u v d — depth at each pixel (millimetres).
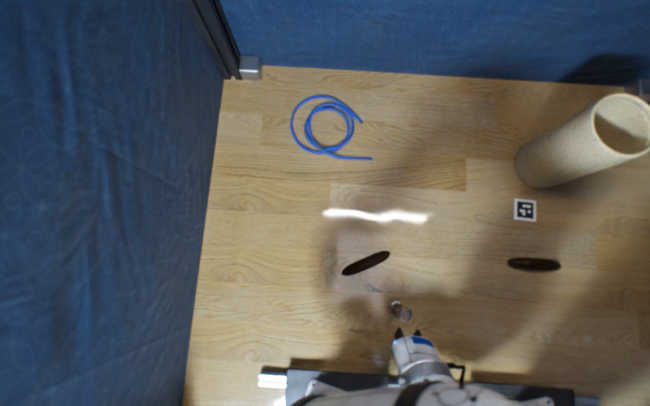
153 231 470
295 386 592
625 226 669
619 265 656
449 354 626
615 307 642
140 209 434
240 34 637
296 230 667
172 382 565
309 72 729
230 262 656
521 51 633
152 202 462
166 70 476
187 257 593
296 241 664
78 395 342
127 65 386
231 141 701
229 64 667
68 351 324
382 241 664
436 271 653
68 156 308
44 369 297
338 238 665
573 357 626
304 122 708
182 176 551
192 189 595
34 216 276
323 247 661
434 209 675
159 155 473
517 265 639
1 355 256
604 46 605
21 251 267
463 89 722
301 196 680
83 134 325
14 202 258
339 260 657
